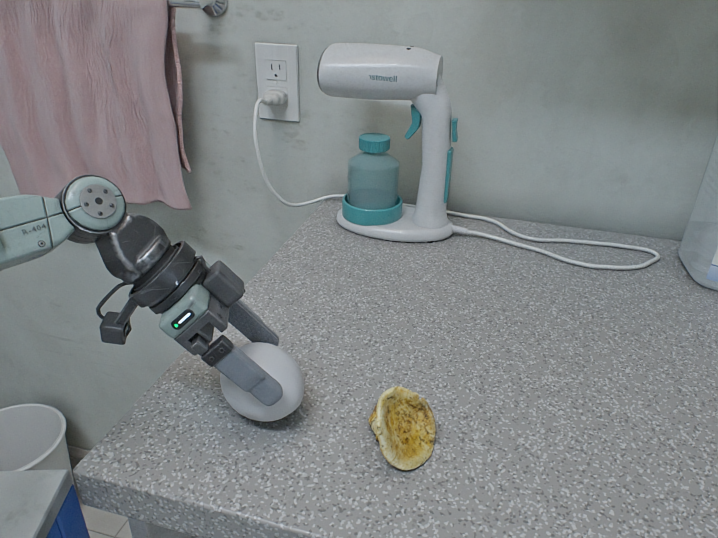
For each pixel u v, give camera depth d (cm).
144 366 129.5
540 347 59.0
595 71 76.9
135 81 88.0
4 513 41.6
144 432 47.4
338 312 63.9
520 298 67.4
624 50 74.9
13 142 99.6
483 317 63.6
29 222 36.4
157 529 54.2
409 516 40.9
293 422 48.7
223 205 103.4
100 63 88.6
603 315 64.6
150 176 95.4
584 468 45.1
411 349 58.2
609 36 74.6
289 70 87.9
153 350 126.2
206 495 42.0
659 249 79.7
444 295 67.6
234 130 95.8
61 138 95.2
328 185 95.7
